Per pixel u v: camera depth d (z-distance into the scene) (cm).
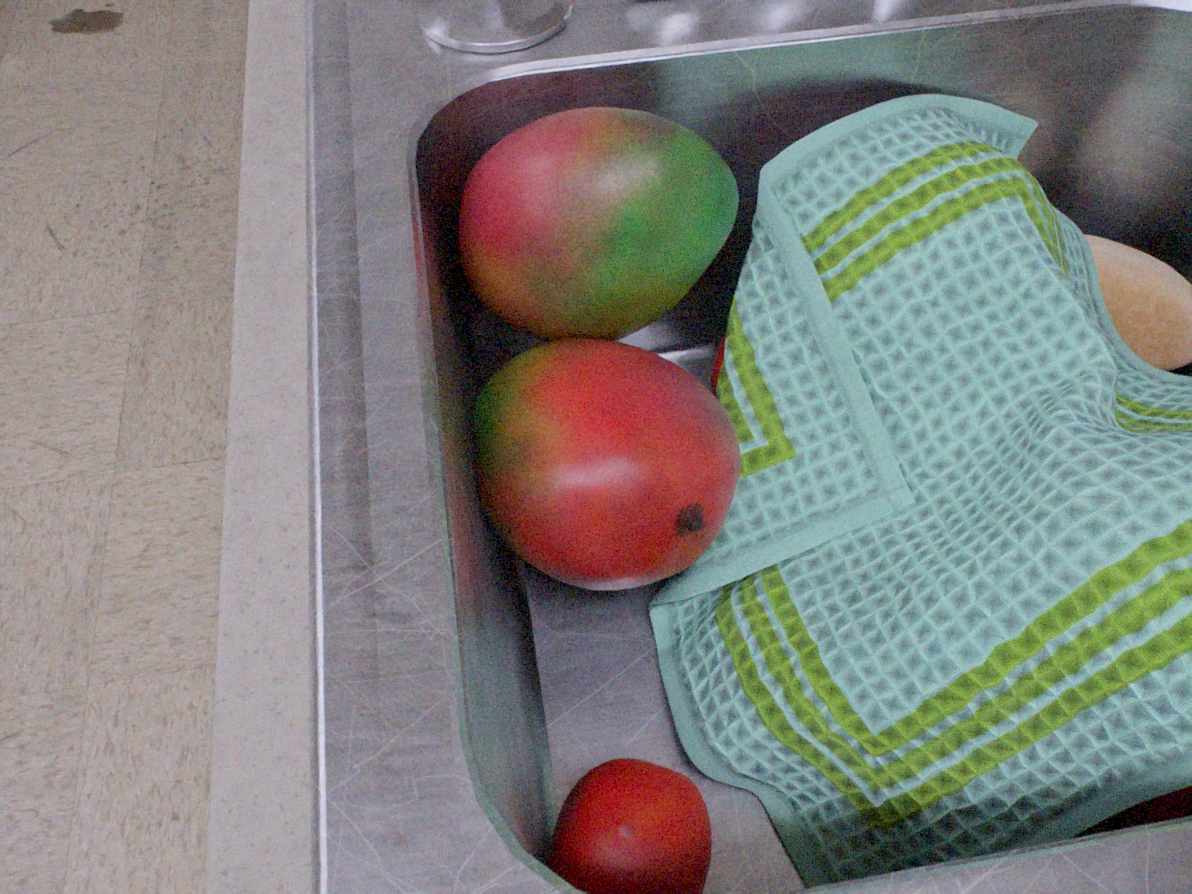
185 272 164.4
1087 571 34.0
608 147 38.1
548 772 43.2
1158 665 32.9
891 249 42.1
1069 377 40.7
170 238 169.0
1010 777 36.6
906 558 40.1
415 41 43.9
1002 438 40.8
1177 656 32.7
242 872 24.7
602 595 48.0
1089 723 34.7
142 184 176.9
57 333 157.3
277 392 33.3
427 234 39.3
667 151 38.3
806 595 41.6
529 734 42.8
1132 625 33.1
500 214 40.1
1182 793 37.0
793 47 44.1
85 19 206.0
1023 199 42.8
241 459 31.7
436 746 26.2
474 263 42.3
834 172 44.1
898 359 42.4
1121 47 46.7
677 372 39.9
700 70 44.2
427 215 40.8
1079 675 34.2
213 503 139.0
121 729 120.9
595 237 38.6
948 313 41.9
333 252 36.3
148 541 135.7
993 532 37.3
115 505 139.0
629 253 39.0
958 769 37.0
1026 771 36.3
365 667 27.3
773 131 47.1
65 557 134.5
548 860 37.3
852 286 42.5
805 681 39.3
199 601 130.5
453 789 25.5
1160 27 45.9
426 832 24.9
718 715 41.4
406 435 31.8
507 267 40.8
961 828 37.7
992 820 37.3
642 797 36.7
